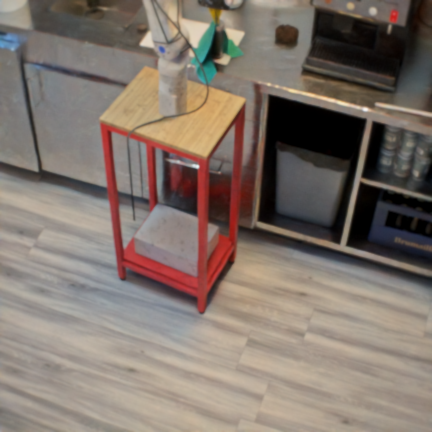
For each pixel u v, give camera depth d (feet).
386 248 10.594
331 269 10.898
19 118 10.763
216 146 8.385
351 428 9.311
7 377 9.641
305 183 10.282
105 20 10.678
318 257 11.031
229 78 9.005
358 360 9.946
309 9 9.902
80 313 10.316
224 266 10.891
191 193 10.785
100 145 10.710
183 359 9.906
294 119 10.767
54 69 10.017
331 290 10.663
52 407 9.394
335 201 10.354
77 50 9.668
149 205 11.588
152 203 10.756
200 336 10.138
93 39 9.376
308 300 10.548
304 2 10.005
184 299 10.513
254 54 9.241
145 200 11.651
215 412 9.426
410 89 8.912
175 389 9.620
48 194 11.683
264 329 10.232
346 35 9.008
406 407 9.504
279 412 9.444
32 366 9.761
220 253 10.414
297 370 9.837
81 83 9.964
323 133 11.219
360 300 10.563
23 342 9.989
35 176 11.919
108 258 10.929
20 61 10.034
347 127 10.997
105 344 10.016
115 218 9.694
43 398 9.470
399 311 10.454
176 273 10.182
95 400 9.482
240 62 9.133
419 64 9.230
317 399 9.569
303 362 9.915
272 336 10.163
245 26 9.611
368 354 10.006
